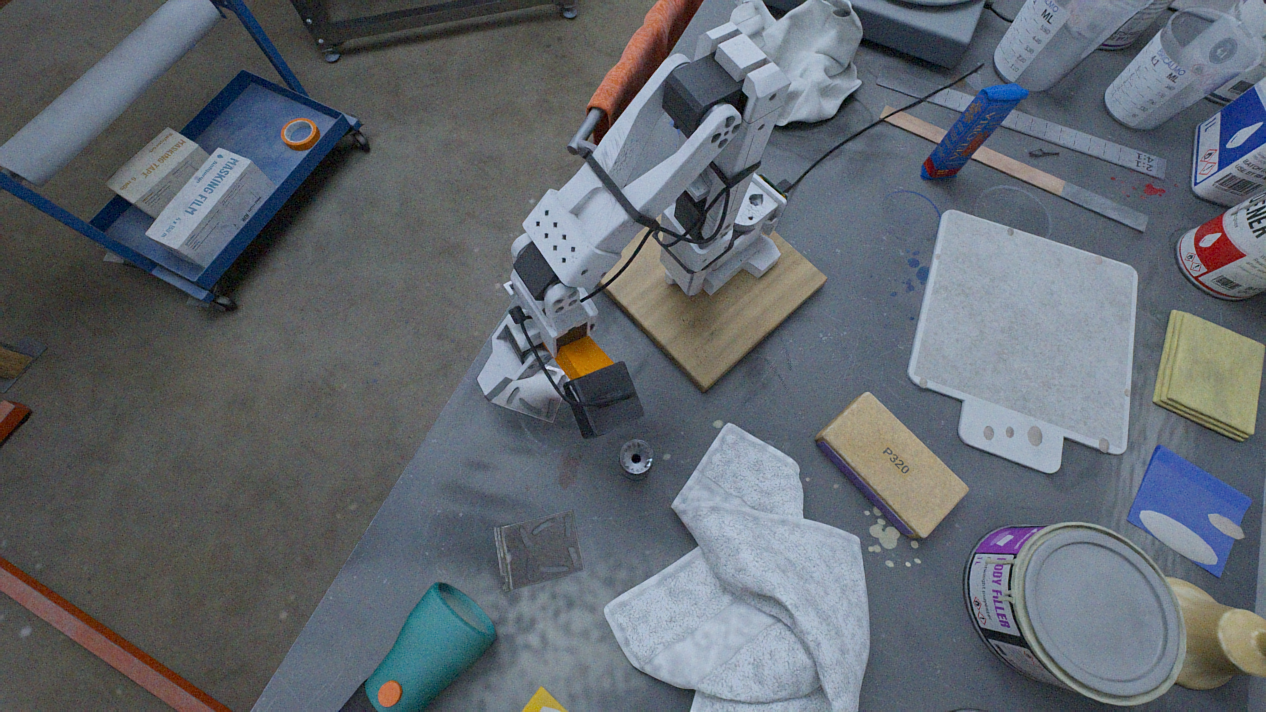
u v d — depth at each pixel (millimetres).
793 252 525
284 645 1208
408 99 1767
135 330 1472
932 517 430
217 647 1206
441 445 472
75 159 1670
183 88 1774
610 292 509
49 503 1311
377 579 434
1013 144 595
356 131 1610
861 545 447
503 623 424
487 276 1540
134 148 1686
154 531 1290
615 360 502
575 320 345
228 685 1180
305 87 1780
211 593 1244
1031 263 536
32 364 1435
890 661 417
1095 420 481
